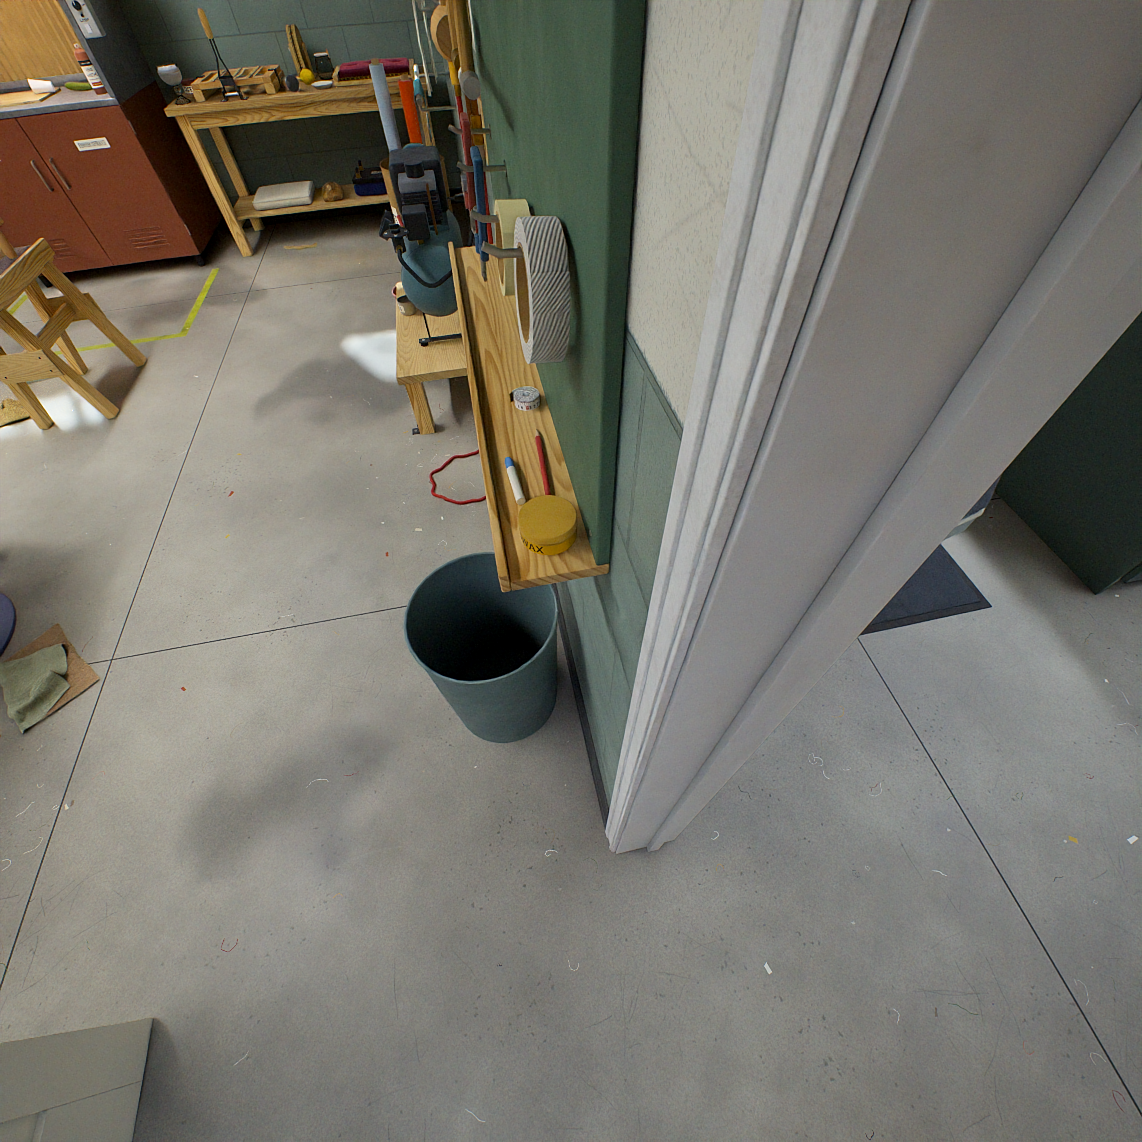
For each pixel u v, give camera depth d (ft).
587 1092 3.247
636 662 1.885
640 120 0.931
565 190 1.365
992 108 0.423
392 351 8.646
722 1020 3.446
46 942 3.773
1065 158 0.468
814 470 0.762
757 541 0.884
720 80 0.649
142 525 6.364
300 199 10.878
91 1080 2.948
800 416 0.668
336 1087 3.281
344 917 3.854
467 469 6.826
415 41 10.371
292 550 6.055
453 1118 3.186
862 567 0.957
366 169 11.341
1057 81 0.415
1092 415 5.132
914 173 0.454
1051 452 5.600
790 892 3.885
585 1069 3.314
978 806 4.206
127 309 9.894
